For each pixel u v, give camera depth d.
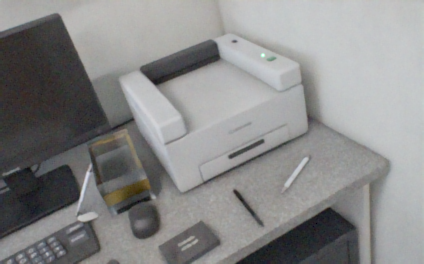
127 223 0.890
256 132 0.937
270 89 0.945
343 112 0.940
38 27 0.877
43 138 0.984
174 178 0.904
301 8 0.906
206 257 0.758
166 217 0.876
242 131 0.917
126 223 0.891
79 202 0.937
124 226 0.884
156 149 0.986
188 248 0.770
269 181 0.896
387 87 0.776
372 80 0.805
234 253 0.756
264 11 1.053
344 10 0.787
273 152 0.981
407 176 0.841
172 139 0.846
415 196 0.847
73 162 1.165
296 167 0.914
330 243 1.004
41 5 1.055
